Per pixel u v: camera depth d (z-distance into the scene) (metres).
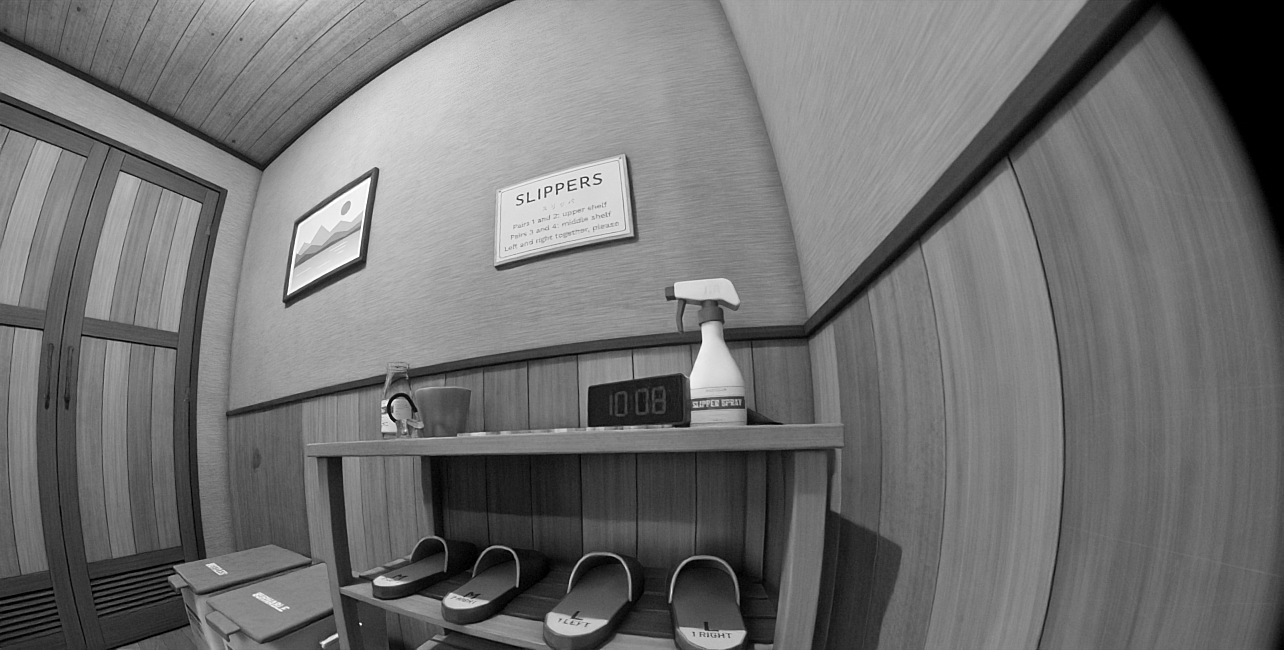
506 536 0.713
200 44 0.561
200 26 0.504
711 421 0.401
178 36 0.497
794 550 0.276
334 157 0.982
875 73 0.182
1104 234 0.059
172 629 0.940
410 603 0.463
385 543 0.846
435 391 0.589
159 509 0.958
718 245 0.559
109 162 0.621
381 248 0.858
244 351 1.186
